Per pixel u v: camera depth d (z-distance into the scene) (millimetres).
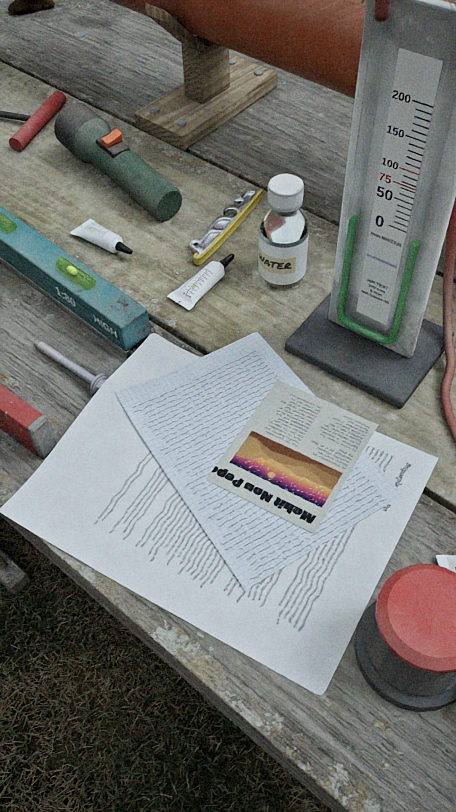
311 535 549
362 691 481
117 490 577
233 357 659
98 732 1094
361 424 610
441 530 550
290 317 689
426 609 440
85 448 600
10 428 596
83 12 1075
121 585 530
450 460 588
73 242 762
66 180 828
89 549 547
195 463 591
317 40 681
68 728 1095
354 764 455
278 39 709
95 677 1136
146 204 763
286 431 607
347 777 450
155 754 1074
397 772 451
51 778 1058
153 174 766
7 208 800
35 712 1110
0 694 1132
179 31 786
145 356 656
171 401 629
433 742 461
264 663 493
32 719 1108
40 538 556
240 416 618
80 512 567
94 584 531
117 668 1141
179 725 1098
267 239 713
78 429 607
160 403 627
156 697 1116
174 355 661
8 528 1307
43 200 807
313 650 498
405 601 444
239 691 483
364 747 460
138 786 1038
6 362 664
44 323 692
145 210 791
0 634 1190
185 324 687
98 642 1159
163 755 1061
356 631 504
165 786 1047
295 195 633
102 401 619
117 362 660
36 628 1186
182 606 518
